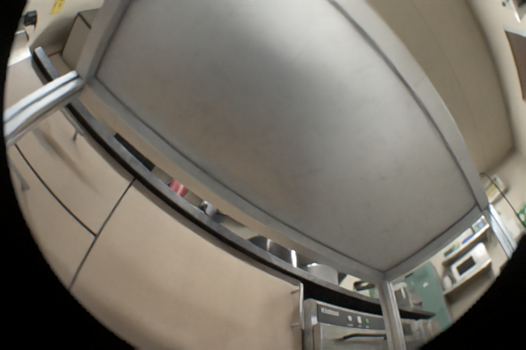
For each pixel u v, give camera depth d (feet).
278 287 1.993
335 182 1.616
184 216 1.885
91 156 1.476
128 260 1.184
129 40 1.254
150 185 1.762
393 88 1.336
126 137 1.384
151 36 1.248
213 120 1.452
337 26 1.213
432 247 1.919
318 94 1.368
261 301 1.719
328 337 1.545
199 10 1.193
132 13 1.187
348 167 1.563
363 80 1.326
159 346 0.809
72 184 1.189
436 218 1.814
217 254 1.827
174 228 1.701
